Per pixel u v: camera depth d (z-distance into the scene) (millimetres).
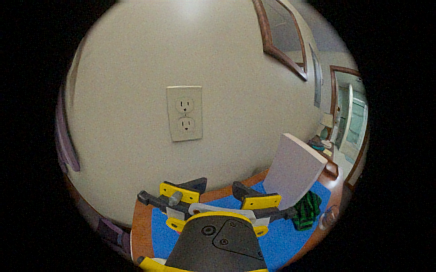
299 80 281
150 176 194
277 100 255
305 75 272
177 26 109
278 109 269
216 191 240
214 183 275
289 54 205
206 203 196
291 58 215
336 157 871
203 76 167
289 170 141
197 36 132
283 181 151
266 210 57
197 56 149
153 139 172
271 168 213
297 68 231
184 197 71
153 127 165
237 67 181
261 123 257
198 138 200
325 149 359
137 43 95
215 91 185
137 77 124
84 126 82
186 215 58
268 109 251
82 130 79
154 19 80
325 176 161
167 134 180
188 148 205
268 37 152
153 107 154
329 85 638
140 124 154
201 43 140
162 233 93
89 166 101
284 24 144
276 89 240
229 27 138
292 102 294
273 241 61
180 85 159
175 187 76
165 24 97
